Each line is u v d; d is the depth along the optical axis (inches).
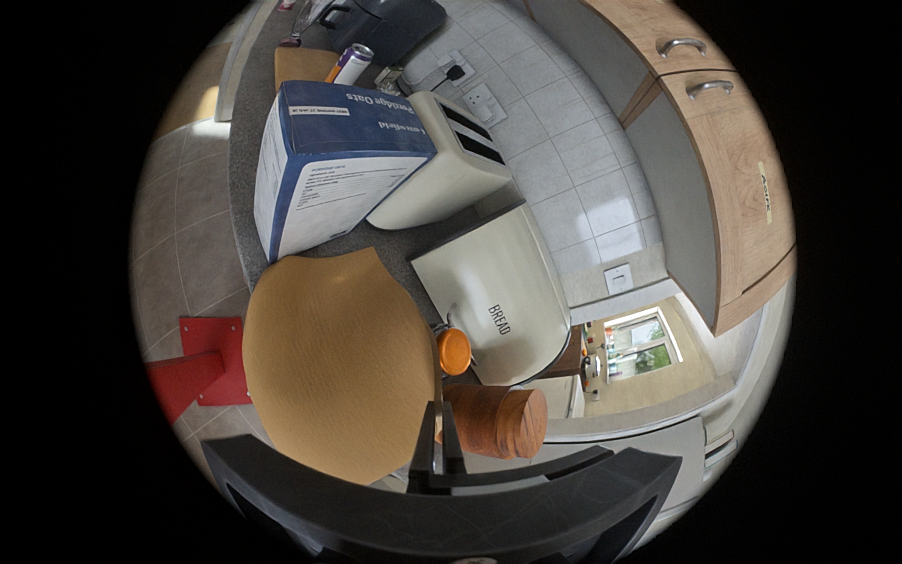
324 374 5.98
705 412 12.28
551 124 17.87
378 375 5.61
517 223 14.77
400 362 5.43
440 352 8.94
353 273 10.02
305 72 8.79
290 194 3.82
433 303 14.99
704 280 7.84
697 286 9.11
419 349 4.99
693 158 5.48
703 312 8.14
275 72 6.52
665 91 4.54
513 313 14.06
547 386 63.07
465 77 19.23
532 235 16.35
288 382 5.16
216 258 19.59
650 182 13.95
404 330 5.77
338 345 6.96
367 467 3.96
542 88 16.49
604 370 74.20
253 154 6.53
